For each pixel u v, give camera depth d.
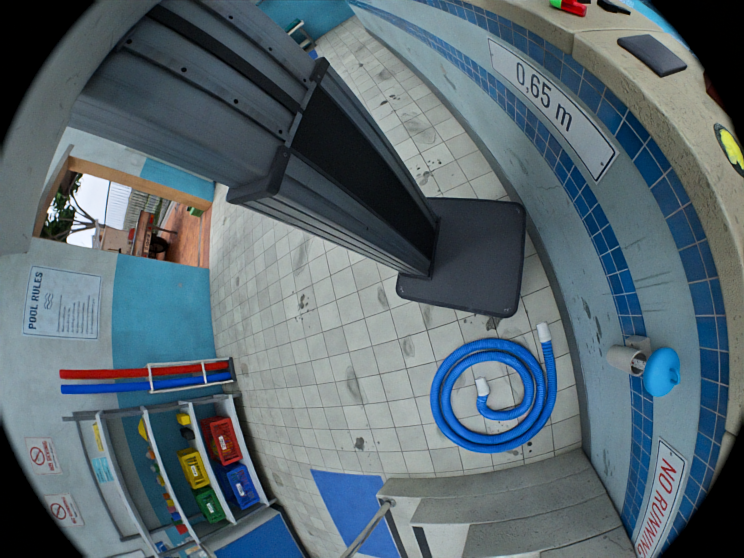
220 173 0.191
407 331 1.044
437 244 0.771
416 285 0.793
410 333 1.036
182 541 0.620
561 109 0.249
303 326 1.362
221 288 1.989
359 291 1.193
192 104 0.110
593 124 0.193
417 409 0.970
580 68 0.140
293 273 1.456
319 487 1.183
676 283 0.128
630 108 0.097
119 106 0.060
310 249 1.403
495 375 0.828
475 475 0.761
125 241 2.803
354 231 0.343
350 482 1.075
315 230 0.361
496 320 0.858
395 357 1.057
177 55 0.077
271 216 0.307
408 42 0.794
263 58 0.144
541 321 0.763
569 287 0.575
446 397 0.877
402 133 1.174
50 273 0.576
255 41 0.124
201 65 0.099
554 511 0.342
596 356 0.451
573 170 0.323
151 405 1.150
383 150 0.378
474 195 0.951
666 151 0.077
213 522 0.863
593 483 0.340
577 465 0.475
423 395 0.967
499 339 0.816
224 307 1.919
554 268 0.666
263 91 0.162
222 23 0.089
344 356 1.195
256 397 1.562
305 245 1.430
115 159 1.205
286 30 1.690
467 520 0.496
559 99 0.235
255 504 1.357
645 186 0.147
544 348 0.711
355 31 1.653
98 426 0.538
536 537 0.282
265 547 0.924
